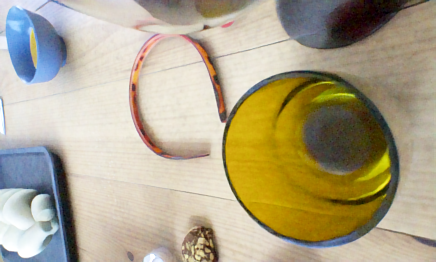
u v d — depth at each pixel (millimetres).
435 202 160
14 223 467
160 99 295
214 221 269
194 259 270
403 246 172
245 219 245
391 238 175
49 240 507
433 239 165
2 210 499
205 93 254
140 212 348
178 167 292
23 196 490
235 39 226
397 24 159
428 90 155
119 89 340
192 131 271
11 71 554
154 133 309
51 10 416
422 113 157
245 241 248
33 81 383
